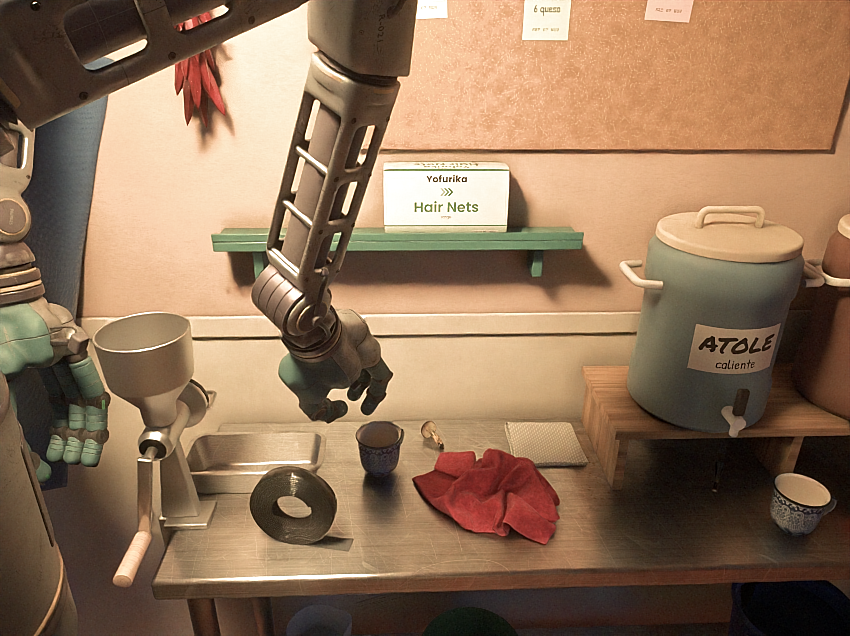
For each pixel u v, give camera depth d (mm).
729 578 1012
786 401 1193
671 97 1100
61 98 424
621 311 1282
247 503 1120
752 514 1107
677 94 1098
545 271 1238
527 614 1636
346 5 559
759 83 1096
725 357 1032
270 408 1341
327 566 994
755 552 1028
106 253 1184
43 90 411
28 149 883
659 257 1050
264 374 1306
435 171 1076
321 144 666
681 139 1131
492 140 1117
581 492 1154
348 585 982
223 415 1343
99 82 434
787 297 1003
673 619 1668
